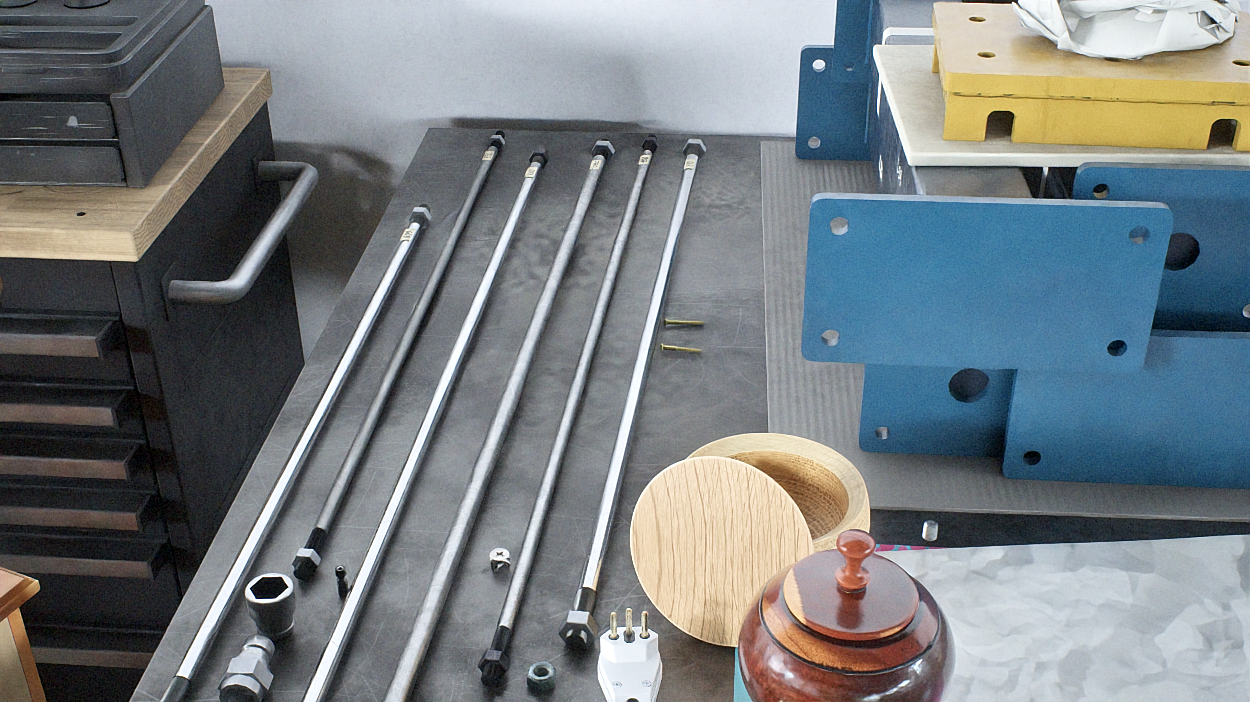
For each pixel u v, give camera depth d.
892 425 1.212
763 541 0.992
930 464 1.212
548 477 1.183
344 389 1.329
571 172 1.735
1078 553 1.113
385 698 0.968
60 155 1.519
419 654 1.004
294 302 2.017
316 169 1.974
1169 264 1.152
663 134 1.832
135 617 1.740
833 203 1.064
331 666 0.998
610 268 1.493
